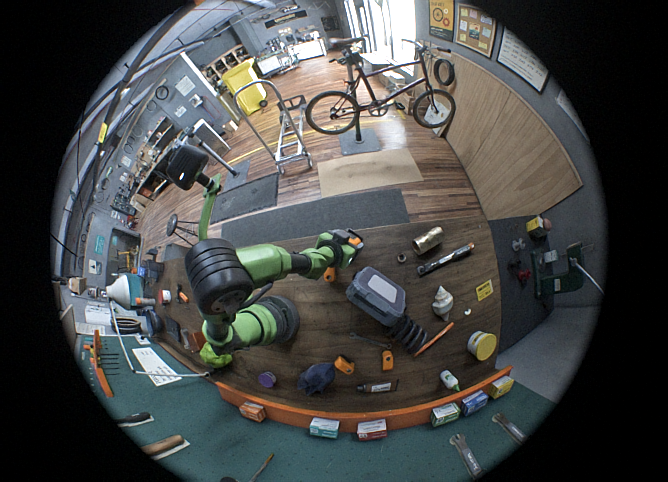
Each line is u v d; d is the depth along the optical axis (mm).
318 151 1841
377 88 2085
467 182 1340
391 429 228
